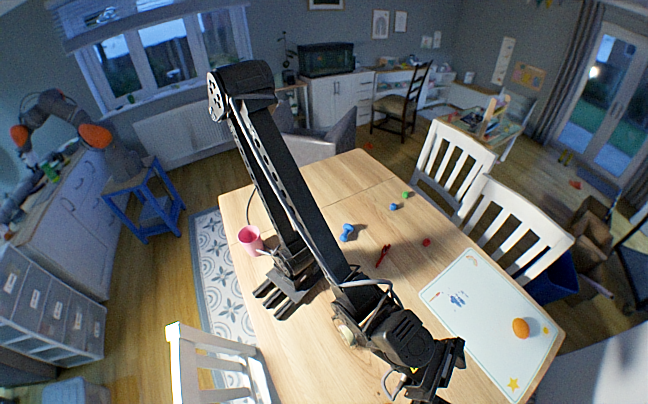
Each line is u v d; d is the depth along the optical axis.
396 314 0.256
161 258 1.506
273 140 0.286
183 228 1.742
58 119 1.455
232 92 0.257
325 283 0.620
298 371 0.439
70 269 0.936
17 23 0.765
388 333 0.227
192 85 2.054
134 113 1.894
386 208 0.833
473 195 0.755
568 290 0.690
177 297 1.269
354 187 0.937
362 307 0.301
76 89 1.432
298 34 2.235
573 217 1.483
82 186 1.311
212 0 1.568
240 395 0.457
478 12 2.686
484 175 0.696
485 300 0.515
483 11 2.603
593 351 0.453
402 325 0.233
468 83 3.290
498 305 0.495
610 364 0.333
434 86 3.480
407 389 0.254
